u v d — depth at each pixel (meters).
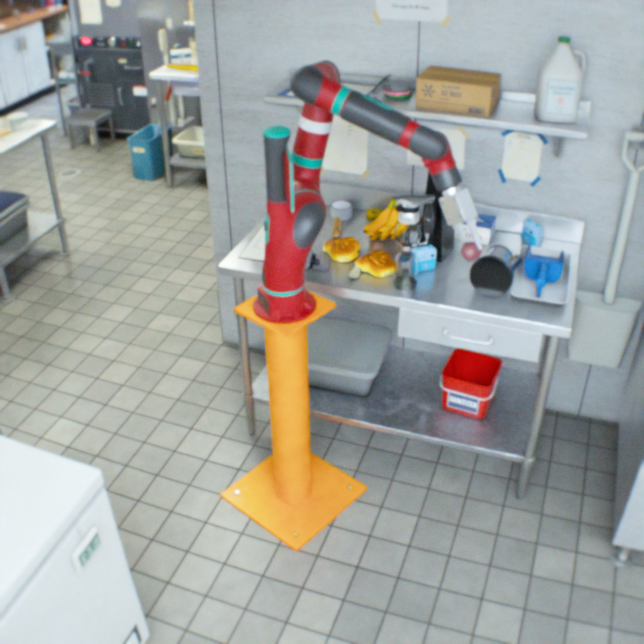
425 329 2.530
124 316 4.014
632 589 2.434
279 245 2.235
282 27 2.802
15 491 1.777
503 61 2.568
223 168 3.246
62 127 6.823
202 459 3.074
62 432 3.217
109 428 3.241
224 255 3.501
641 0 2.278
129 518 2.794
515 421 2.897
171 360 3.668
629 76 2.427
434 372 3.182
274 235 2.229
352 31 2.712
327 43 2.773
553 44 2.470
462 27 2.557
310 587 2.517
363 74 2.789
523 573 2.531
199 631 2.363
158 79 5.026
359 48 2.739
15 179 5.757
